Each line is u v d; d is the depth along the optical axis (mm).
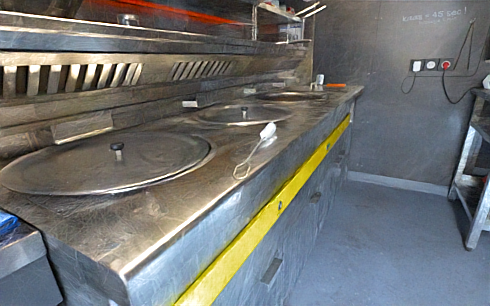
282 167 647
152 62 880
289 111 1092
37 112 685
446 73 1866
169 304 450
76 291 374
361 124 2272
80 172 521
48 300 385
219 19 1833
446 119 1955
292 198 971
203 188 455
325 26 2157
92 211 393
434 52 1861
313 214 1362
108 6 1149
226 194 438
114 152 645
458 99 1881
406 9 1859
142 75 903
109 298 309
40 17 562
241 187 473
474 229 1457
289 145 684
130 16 827
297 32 2218
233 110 1193
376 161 2310
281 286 1031
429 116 2002
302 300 1240
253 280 751
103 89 814
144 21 1320
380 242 1614
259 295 816
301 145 765
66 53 627
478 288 1271
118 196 437
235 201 458
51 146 679
